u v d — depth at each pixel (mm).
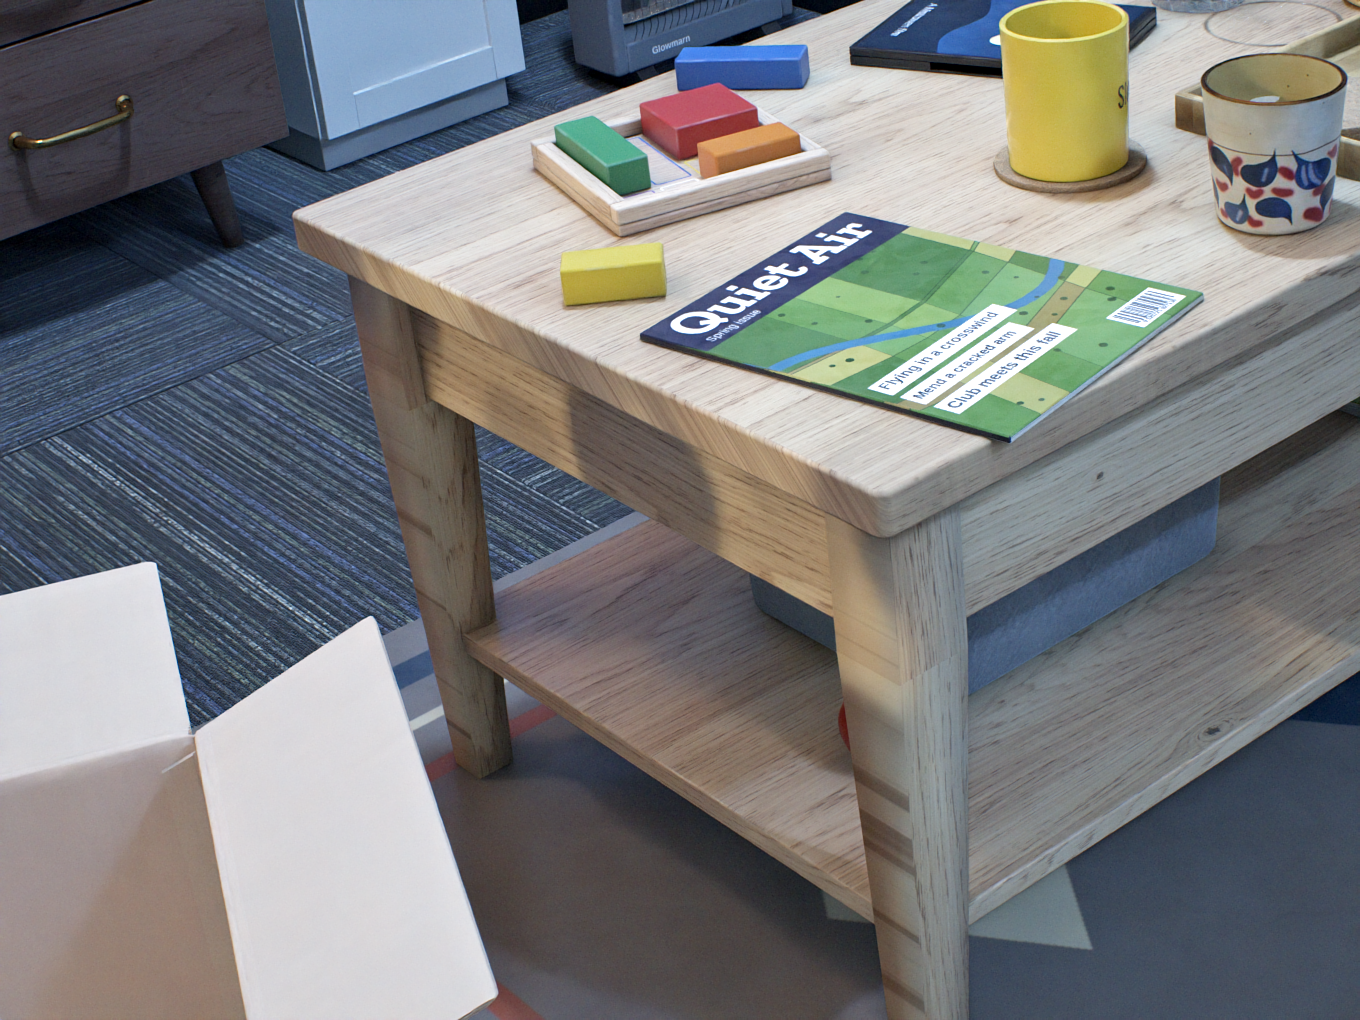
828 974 1635
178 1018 1588
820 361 1383
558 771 1873
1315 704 1840
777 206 1597
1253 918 1636
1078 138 1552
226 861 1372
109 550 2258
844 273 1483
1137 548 1728
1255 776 1771
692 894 1725
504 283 1537
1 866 1502
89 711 1507
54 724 1501
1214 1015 1558
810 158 1614
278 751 1429
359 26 2972
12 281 2852
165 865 1533
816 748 1638
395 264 1585
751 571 1457
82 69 2598
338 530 2244
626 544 1901
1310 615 1711
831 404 1347
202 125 2710
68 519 2320
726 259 1532
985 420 1301
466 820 1831
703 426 1361
